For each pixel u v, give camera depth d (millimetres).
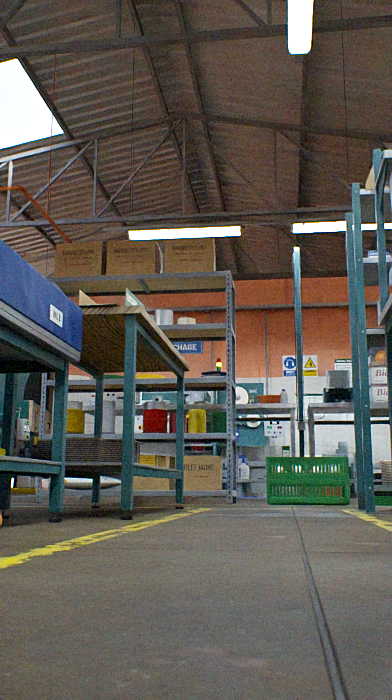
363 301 3610
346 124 10852
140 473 2792
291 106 10607
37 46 6713
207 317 9445
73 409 5312
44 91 10081
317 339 9180
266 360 9172
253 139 11873
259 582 901
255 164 12820
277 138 11671
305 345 9185
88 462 2742
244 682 440
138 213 14880
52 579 922
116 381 5202
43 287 2169
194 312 9485
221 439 5449
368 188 3975
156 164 12944
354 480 6087
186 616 662
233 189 14124
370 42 8772
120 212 14659
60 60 9575
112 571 1011
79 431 5304
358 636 577
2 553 1276
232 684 435
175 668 473
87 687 428
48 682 438
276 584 883
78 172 12713
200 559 1183
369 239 14826
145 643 548
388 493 4806
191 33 6514
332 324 9194
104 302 9692
